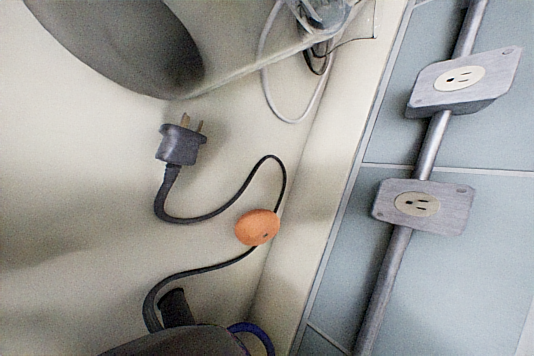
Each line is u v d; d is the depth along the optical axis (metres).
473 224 0.177
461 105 0.181
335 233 0.263
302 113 0.266
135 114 0.099
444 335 0.173
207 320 0.212
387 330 0.201
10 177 0.071
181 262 0.155
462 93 0.174
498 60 0.163
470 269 0.172
